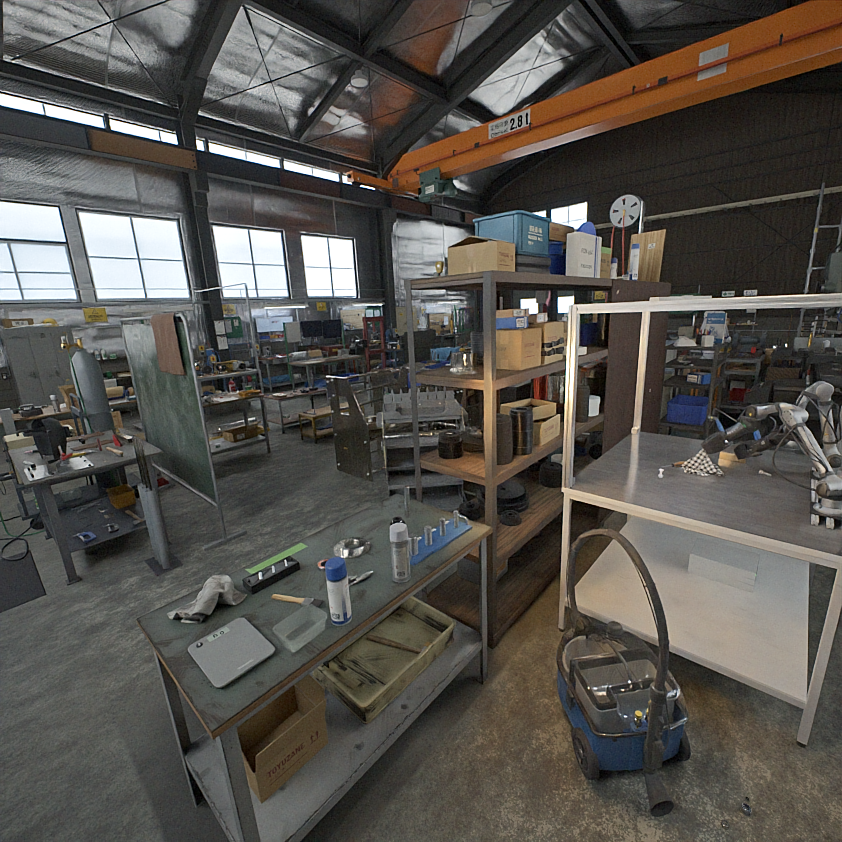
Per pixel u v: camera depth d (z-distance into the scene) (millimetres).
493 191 16537
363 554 1722
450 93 10724
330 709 1698
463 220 15577
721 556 2422
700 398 4674
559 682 1870
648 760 1526
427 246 15117
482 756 1740
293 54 8526
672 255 13200
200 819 1558
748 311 12194
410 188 12760
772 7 8181
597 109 8697
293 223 11183
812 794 1539
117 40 7283
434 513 2051
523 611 2564
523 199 16073
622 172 13678
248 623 1340
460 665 1897
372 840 1474
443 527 1807
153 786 1677
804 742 1695
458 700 1998
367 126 11317
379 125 11407
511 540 2357
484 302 1851
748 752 1698
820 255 11040
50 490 2887
